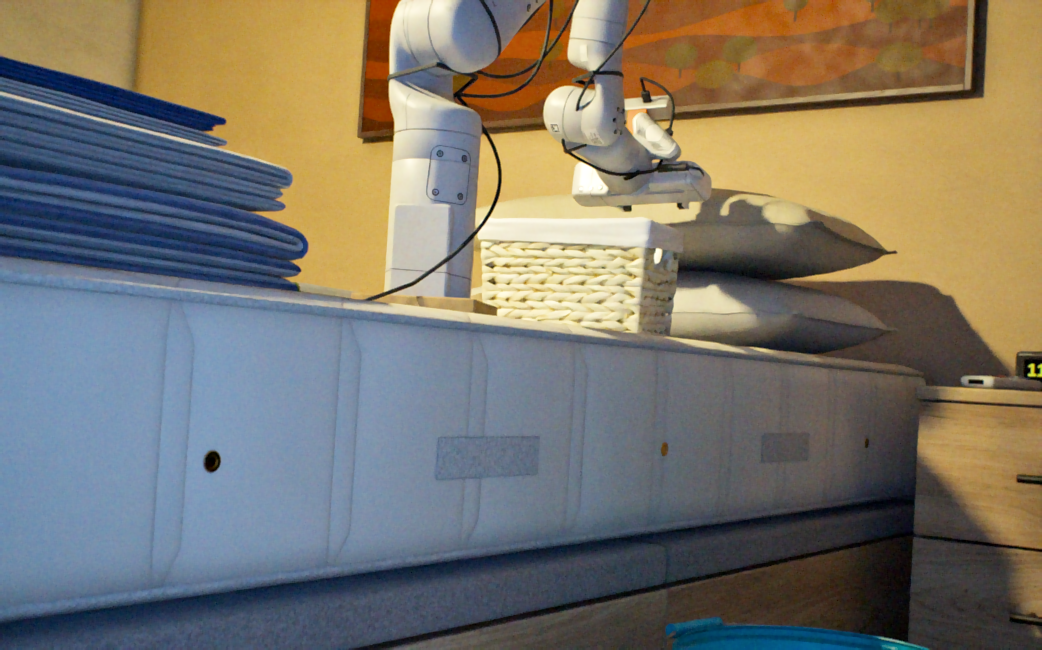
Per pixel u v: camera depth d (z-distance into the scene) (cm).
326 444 95.1
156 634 81.2
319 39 311.5
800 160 236.7
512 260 161.4
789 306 183.0
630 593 132.8
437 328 106.9
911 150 224.7
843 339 202.6
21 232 83.0
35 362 74.7
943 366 218.9
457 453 108.0
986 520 175.0
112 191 89.6
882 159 227.6
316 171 309.1
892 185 226.2
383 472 100.5
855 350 228.1
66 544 76.8
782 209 183.7
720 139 246.5
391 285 129.5
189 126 103.4
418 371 103.7
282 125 317.0
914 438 208.2
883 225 226.7
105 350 78.7
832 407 178.2
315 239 307.7
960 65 217.9
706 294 189.6
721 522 154.6
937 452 179.5
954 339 218.1
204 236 97.5
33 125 85.4
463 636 107.7
